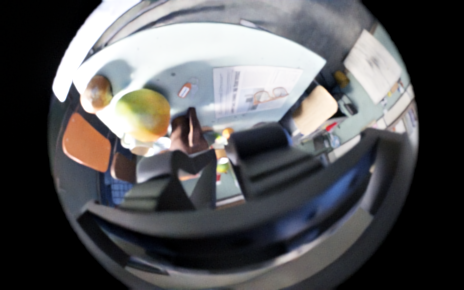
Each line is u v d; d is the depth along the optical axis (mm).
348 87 1260
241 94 344
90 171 623
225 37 174
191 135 287
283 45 209
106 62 97
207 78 260
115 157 536
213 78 264
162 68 191
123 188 2019
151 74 190
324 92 534
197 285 426
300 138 1251
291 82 340
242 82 299
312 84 1510
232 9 478
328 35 647
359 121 1183
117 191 1854
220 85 289
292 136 1069
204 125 452
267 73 287
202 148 313
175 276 447
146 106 174
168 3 294
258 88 337
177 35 140
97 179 744
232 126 526
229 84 294
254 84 317
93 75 88
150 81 204
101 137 366
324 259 428
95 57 65
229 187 1186
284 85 349
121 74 146
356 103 1180
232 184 1208
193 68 222
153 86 220
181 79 237
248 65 254
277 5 442
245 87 320
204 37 163
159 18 374
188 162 51
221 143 677
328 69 1201
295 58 250
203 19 512
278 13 517
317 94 588
